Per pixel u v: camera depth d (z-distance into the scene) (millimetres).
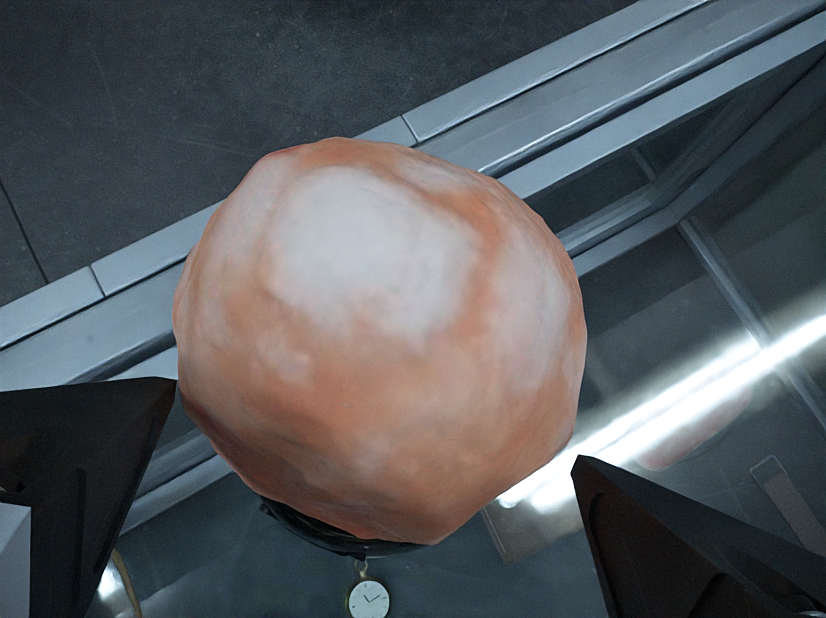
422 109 294
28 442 83
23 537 62
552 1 1403
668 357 789
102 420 95
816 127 623
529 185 295
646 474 752
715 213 808
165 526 710
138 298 262
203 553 705
